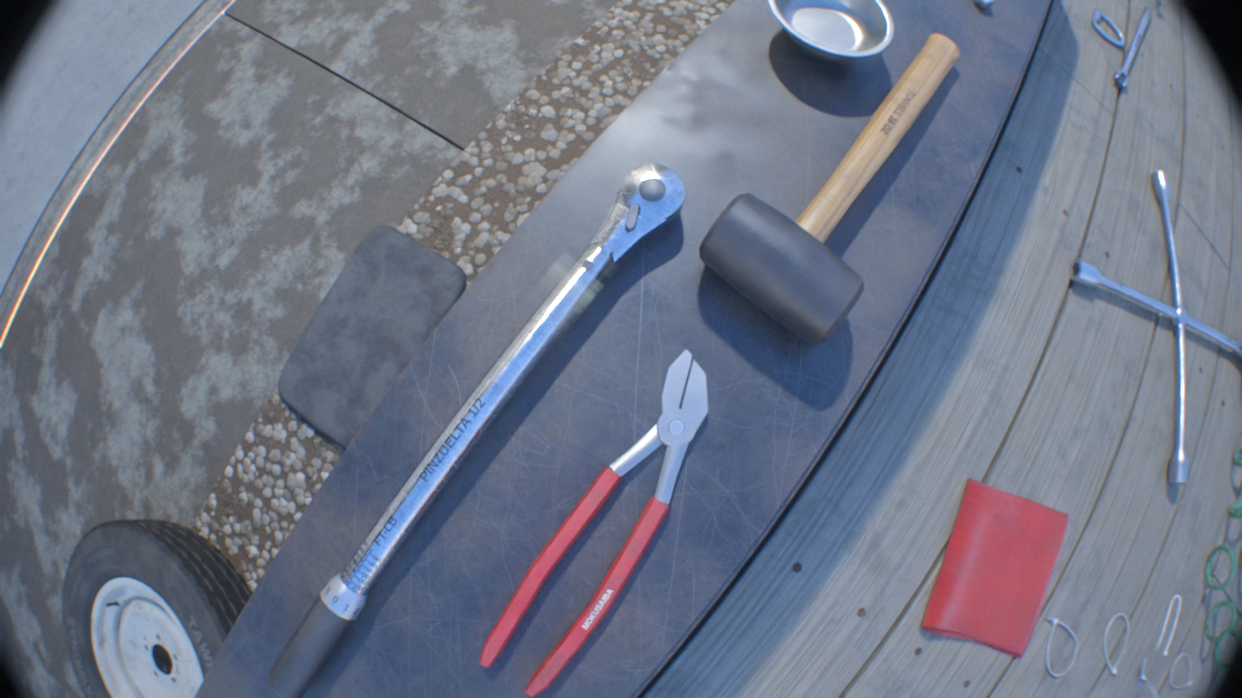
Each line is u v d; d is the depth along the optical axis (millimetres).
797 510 607
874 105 445
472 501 397
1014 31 466
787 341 411
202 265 1272
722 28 460
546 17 1365
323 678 375
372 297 1205
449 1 1389
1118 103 703
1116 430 608
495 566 389
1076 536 587
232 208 1297
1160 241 654
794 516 606
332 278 1252
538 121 1306
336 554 392
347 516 396
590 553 390
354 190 1289
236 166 1320
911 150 437
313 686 374
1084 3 747
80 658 902
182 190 1317
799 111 444
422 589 387
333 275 1253
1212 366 617
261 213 1290
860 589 590
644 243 426
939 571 581
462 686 375
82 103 1256
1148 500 588
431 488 373
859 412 623
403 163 1297
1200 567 563
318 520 396
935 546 595
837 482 611
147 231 1301
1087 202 665
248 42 1406
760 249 363
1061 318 636
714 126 442
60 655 1085
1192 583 559
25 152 1125
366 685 374
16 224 1235
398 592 387
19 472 1187
